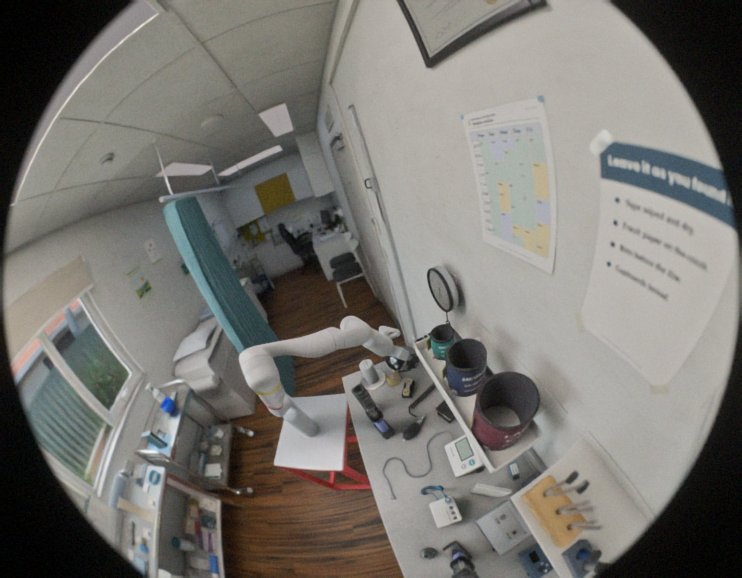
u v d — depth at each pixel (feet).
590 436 0.768
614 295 0.625
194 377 5.119
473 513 1.288
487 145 1.119
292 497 3.719
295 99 4.787
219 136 4.825
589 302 0.800
